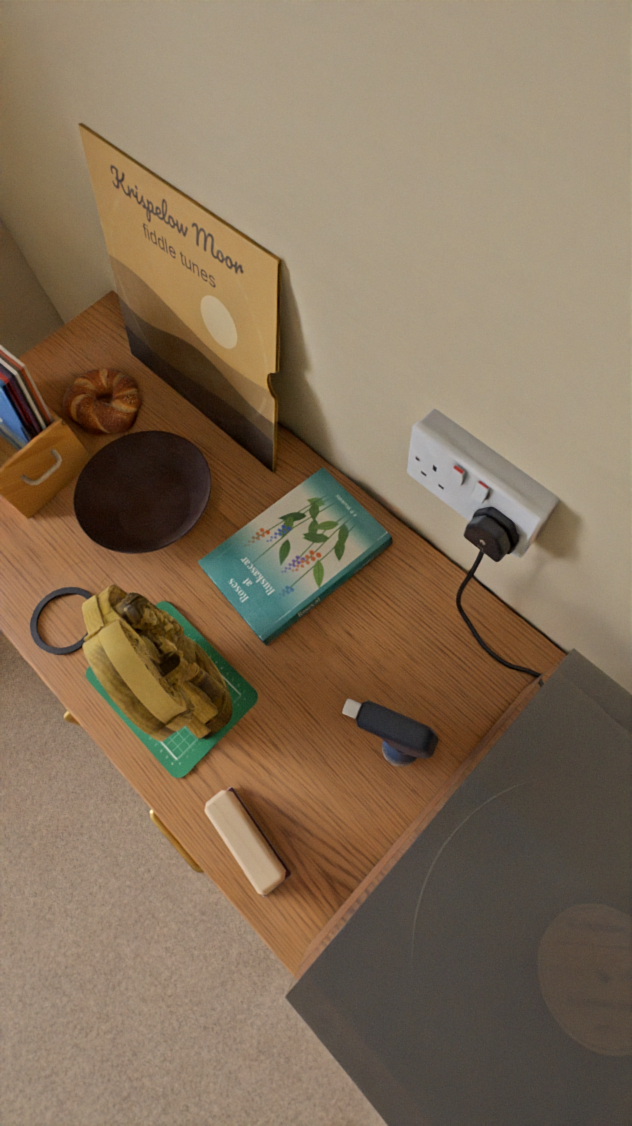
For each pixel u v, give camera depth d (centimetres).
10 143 87.1
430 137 36.2
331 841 65.5
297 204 49.8
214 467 84.6
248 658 73.8
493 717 69.7
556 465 49.5
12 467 75.1
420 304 47.6
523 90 30.4
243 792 67.8
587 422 43.5
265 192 51.7
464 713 70.0
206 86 47.6
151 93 53.6
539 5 27.4
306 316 61.5
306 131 43.2
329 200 46.6
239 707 71.2
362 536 76.4
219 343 73.2
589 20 26.4
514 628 73.6
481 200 36.7
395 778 67.7
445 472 57.3
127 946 124.9
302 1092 114.3
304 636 74.5
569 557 57.8
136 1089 115.7
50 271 121.1
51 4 55.2
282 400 81.8
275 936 62.2
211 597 77.1
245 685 72.2
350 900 57.5
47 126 74.0
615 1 25.4
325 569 74.9
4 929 127.2
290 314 63.6
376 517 80.4
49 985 122.9
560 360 41.2
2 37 66.4
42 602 77.4
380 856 64.7
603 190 31.0
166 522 81.4
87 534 75.8
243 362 71.9
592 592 59.2
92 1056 118.0
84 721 71.8
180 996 121.0
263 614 73.1
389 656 73.1
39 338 143.3
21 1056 118.7
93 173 70.2
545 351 41.6
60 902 128.6
